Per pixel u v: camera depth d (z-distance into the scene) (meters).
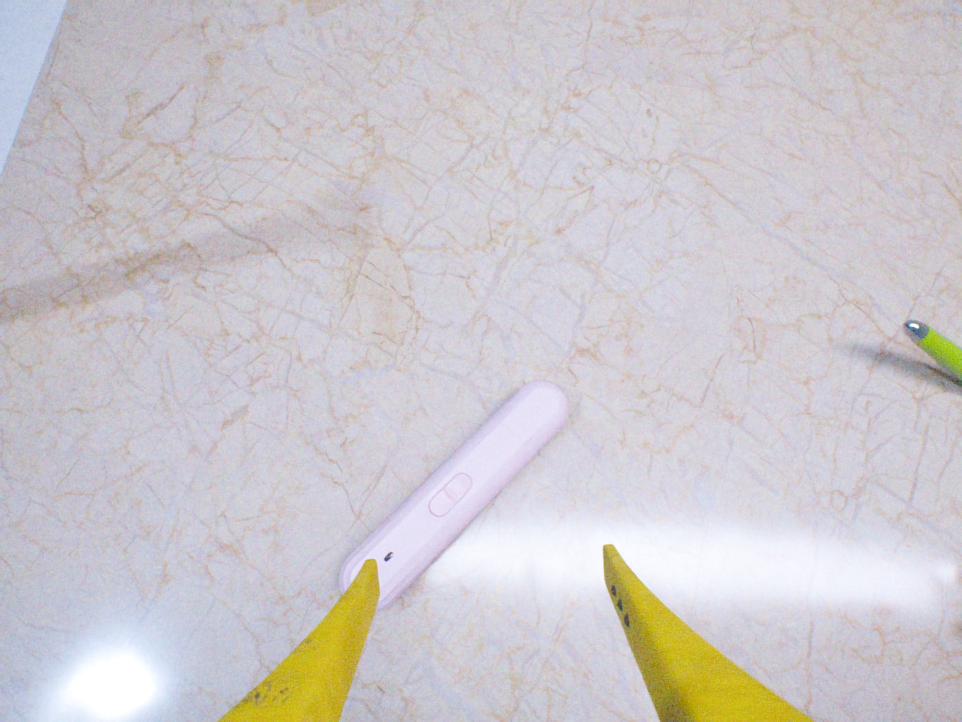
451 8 0.431
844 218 0.373
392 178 0.386
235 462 0.330
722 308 0.355
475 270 0.365
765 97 0.403
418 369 0.346
